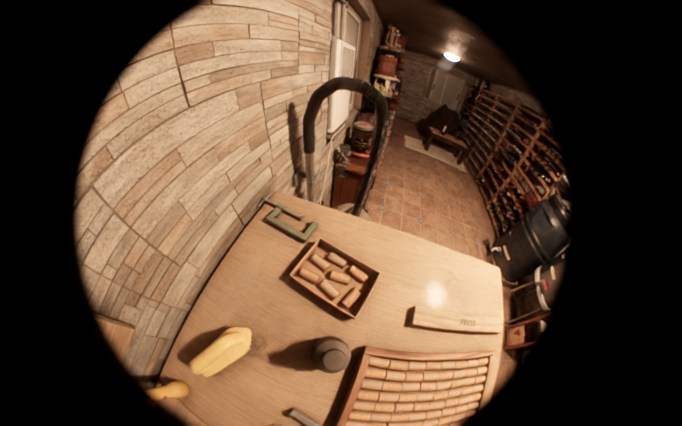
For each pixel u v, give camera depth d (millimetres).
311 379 225
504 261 983
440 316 279
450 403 133
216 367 193
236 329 251
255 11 146
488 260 1229
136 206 150
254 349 256
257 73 273
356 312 312
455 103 2762
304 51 365
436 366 206
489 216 1679
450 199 1831
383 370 223
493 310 271
